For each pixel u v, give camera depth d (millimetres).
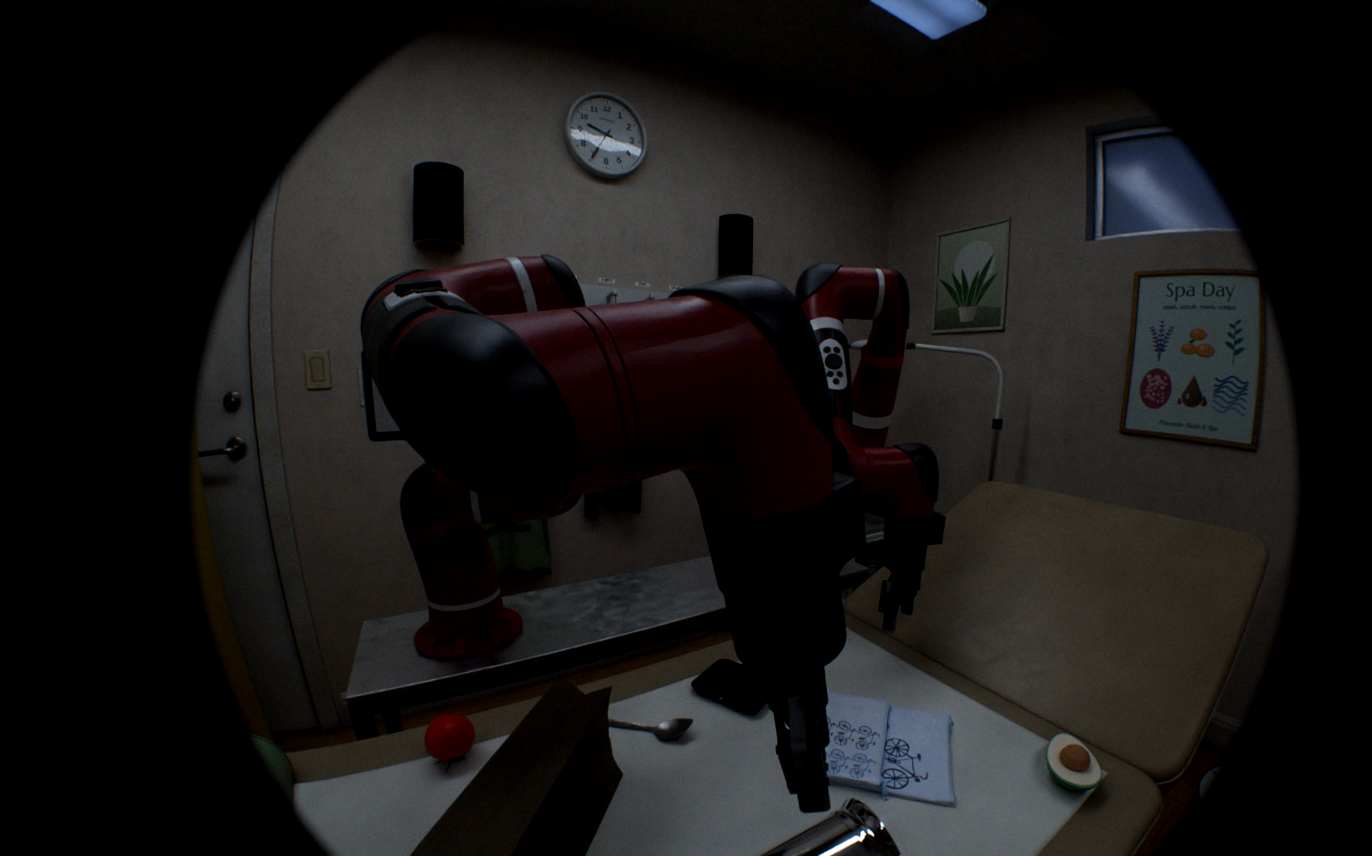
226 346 1149
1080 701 706
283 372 1261
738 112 1885
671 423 208
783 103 1986
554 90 1508
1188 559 847
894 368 1044
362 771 556
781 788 588
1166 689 660
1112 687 703
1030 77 1612
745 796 574
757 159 1974
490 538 1617
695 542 2159
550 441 176
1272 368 1209
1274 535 1248
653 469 223
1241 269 1239
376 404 781
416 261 1407
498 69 1397
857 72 1731
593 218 1675
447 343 184
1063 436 1841
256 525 1282
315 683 1422
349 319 1337
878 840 380
